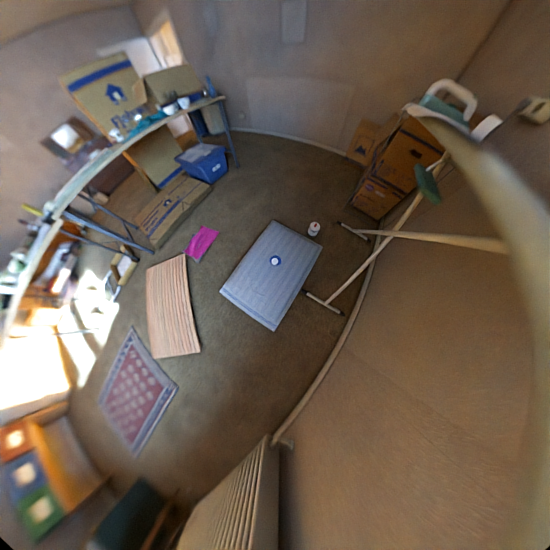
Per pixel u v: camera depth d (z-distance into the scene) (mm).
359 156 1191
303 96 998
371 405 245
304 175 1240
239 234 974
